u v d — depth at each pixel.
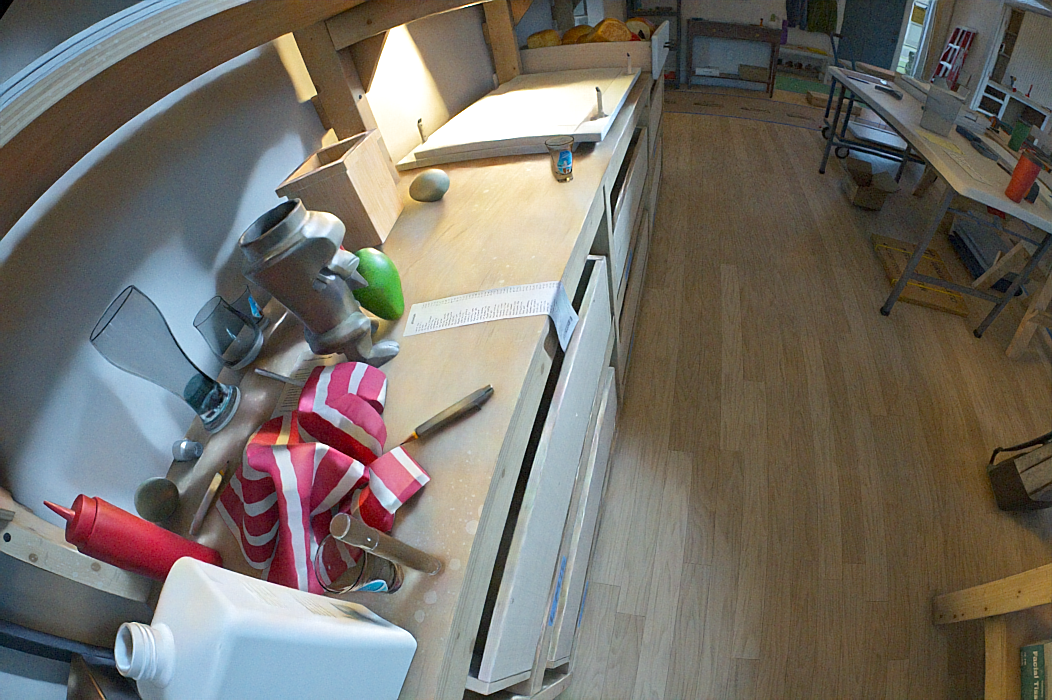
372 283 0.385
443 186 0.583
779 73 4.104
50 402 0.181
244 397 0.414
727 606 0.997
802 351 1.425
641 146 1.098
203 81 0.269
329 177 0.418
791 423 1.271
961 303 1.488
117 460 0.288
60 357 0.191
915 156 2.132
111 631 0.238
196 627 0.102
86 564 0.187
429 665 0.254
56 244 0.153
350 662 0.185
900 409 1.262
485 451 0.347
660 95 1.601
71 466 0.214
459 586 0.286
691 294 1.614
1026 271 1.035
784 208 1.968
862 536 1.050
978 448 1.144
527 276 0.467
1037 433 1.135
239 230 0.445
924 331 1.451
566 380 0.588
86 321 0.222
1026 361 1.331
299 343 0.454
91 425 0.246
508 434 0.360
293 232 0.260
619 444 1.279
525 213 0.551
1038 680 0.471
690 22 2.727
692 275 1.678
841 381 1.343
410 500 0.326
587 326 0.670
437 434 0.360
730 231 1.849
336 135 0.561
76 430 0.222
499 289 0.458
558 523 0.636
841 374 1.359
